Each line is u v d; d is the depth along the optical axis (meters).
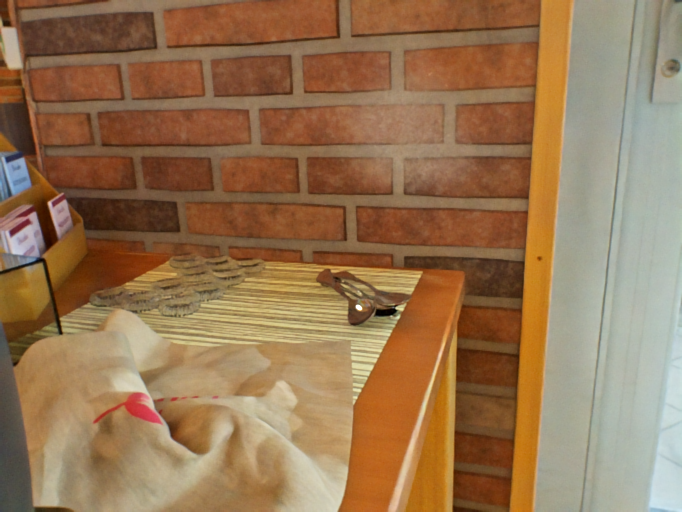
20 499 0.173
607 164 0.920
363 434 0.356
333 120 0.715
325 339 0.486
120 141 0.814
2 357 0.170
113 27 0.765
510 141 0.660
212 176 0.790
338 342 0.472
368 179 0.723
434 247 0.727
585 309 0.997
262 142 0.751
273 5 0.694
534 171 0.657
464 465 0.807
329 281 0.586
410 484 0.339
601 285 0.978
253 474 0.293
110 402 0.308
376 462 0.330
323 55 0.695
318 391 0.399
